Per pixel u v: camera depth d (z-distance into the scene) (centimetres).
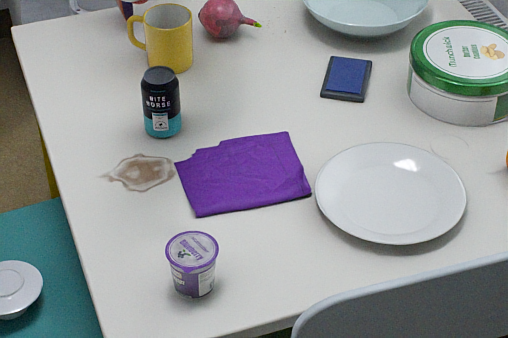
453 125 155.4
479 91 150.6
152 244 135.7
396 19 177.6
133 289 129.4
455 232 137.4
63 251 175.0
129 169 147.5
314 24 177.5
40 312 164.3
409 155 147.4
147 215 140.0
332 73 163.7
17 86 289.0
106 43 172.9
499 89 151.1
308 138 153.0
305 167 147.8
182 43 162.1
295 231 137.6
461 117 154.3
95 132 154.2
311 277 131.0
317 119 156.6
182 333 123.9
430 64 154.5
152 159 149.3
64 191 143.9
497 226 138.3
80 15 179.9
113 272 131.7
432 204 140.9
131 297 128.4
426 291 122.4
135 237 136.7
